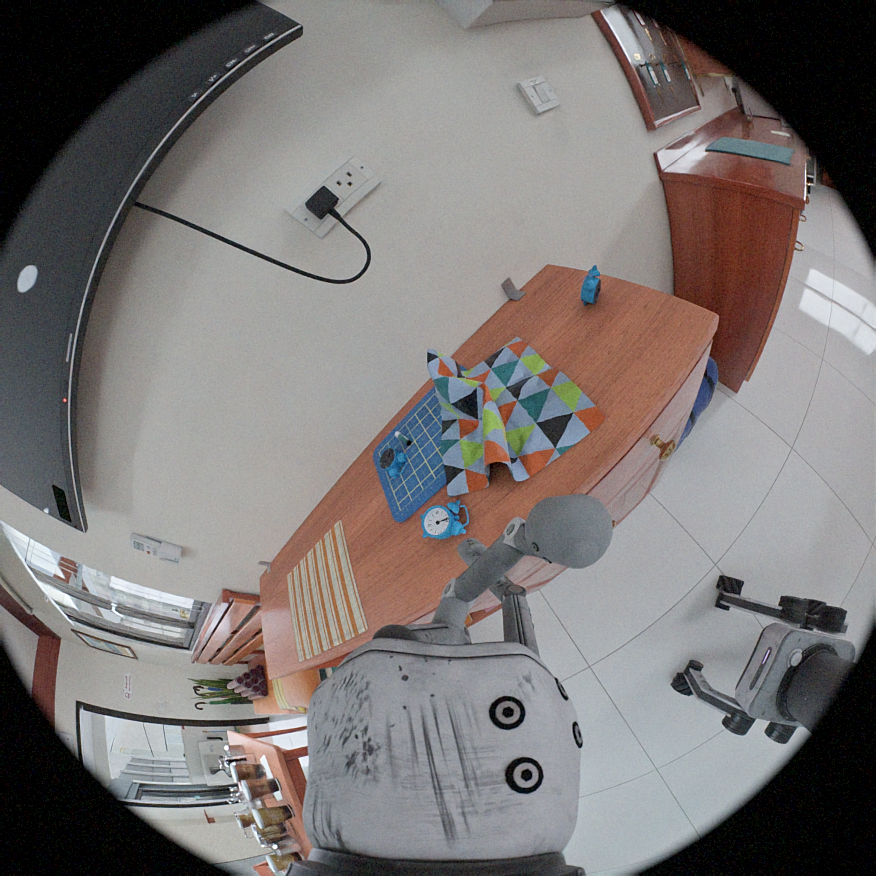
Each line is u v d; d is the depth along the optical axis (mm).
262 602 574
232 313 264
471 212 302
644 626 563
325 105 124
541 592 871
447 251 335
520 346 345
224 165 130
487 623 938
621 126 192
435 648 53
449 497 329
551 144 232
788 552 275
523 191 294
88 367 158
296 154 164
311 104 116
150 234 131
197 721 857
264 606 557
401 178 237
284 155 158
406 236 300
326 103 122
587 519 60
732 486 527
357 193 228
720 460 590
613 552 764
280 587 529
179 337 239
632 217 371
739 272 296
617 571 723
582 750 410
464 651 52
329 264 286
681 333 199
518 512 262
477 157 238
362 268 309
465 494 316
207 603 673
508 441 306
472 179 263
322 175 194
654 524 701
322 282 299
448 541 301
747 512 454
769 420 455
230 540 511
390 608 307
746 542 422
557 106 171
